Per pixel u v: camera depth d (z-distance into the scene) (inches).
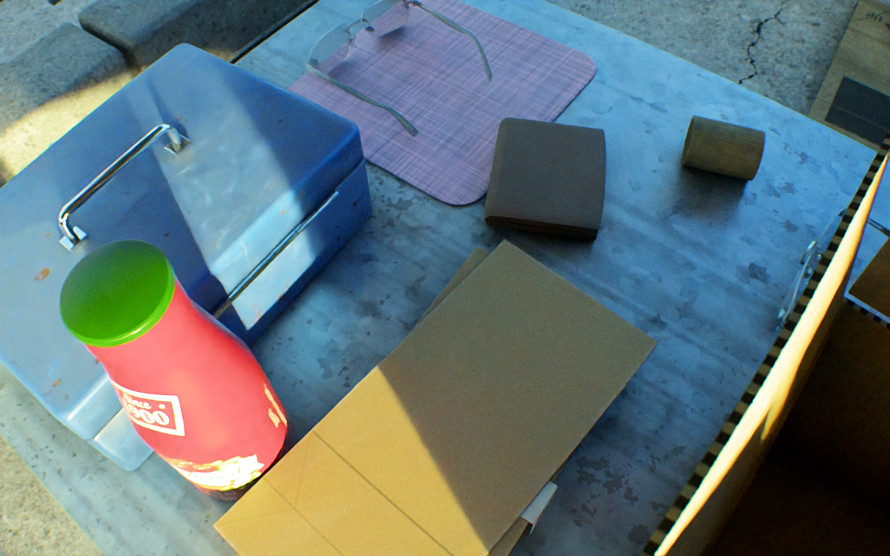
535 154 22.49
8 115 33.46
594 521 16.74
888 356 12.70
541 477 16.09
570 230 21.27
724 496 9.35
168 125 18.30
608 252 21.17
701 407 18.21
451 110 24.82
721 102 24.60
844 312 12.83
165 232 17.47
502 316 18.56
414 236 21.89
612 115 24.42
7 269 17.14
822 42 40.94
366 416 17.20
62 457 18.34
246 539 15.62
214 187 18.22
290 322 20.41
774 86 38.74
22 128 33.23
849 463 15.81
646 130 23.94
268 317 20.05
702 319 19.69
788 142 23.37
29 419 19.02
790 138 23.47
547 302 18.72
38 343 15.83
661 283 20.45
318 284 21.10
